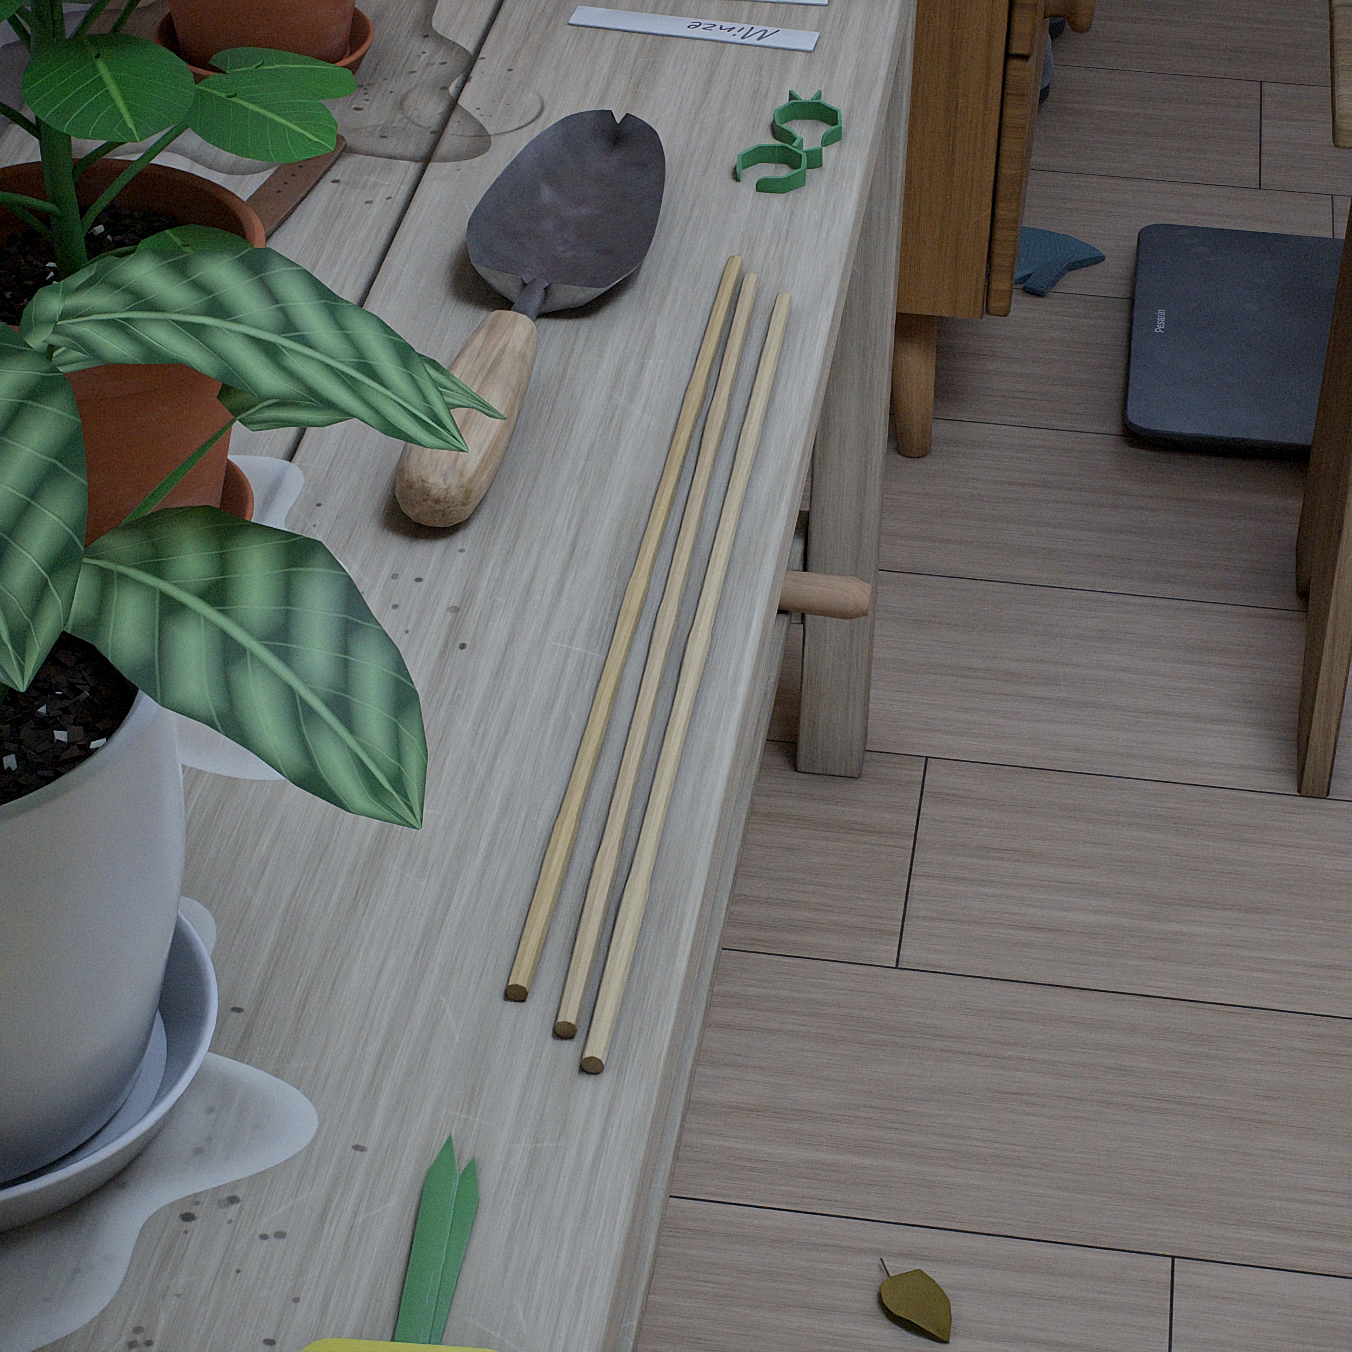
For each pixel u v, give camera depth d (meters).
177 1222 0.791
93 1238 0.786
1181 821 1.909
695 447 1.082
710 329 1.134
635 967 0.870
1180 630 2.067
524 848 0.910
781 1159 1.676
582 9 1.355
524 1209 0.797
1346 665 1.882
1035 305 2.401
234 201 0.987
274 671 0.668
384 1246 0.786
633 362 1.126
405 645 0.987
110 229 1.004
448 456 1.028
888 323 1.761
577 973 0.858
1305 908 1.848
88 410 0.942
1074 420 2.271
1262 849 1.890
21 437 0.649
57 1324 0.762
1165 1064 1.740
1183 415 2.232
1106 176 2.570
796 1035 1.752
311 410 0.772
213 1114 0.821
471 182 1.231
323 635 0.677
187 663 0.661
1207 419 2.229
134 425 0.951
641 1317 1.384
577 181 1.223
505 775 0.937
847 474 1.817
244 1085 0.830
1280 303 2.361
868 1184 1.663
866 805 1.915
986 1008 1.773
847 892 1.850
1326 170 2.586
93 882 0.741
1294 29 2.797
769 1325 1.584
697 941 0.898
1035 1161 1.679
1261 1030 1.764
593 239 1.188
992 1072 1.732
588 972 0.861
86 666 0.794
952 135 2.065
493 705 0.964
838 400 1.792
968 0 2.013
